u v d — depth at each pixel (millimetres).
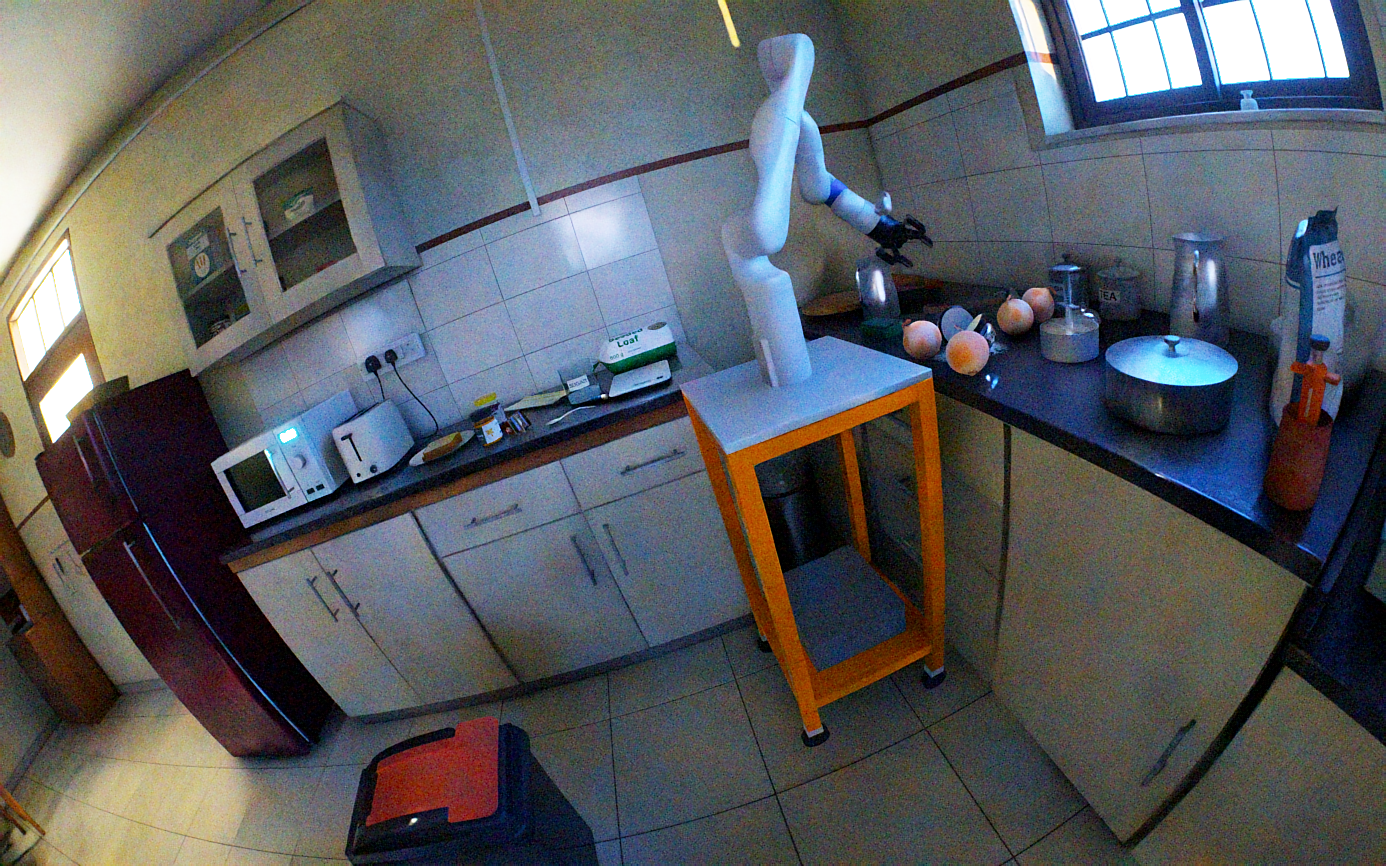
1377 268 242
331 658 1210
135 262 1045
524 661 1346
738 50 1390
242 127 1057
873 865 711
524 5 1195
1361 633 154
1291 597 238
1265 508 268
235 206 949
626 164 1454
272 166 953
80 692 1112
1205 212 559
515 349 1559
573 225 1475
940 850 690
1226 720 308
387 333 1440
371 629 1208
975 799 766
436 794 613
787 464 1656
